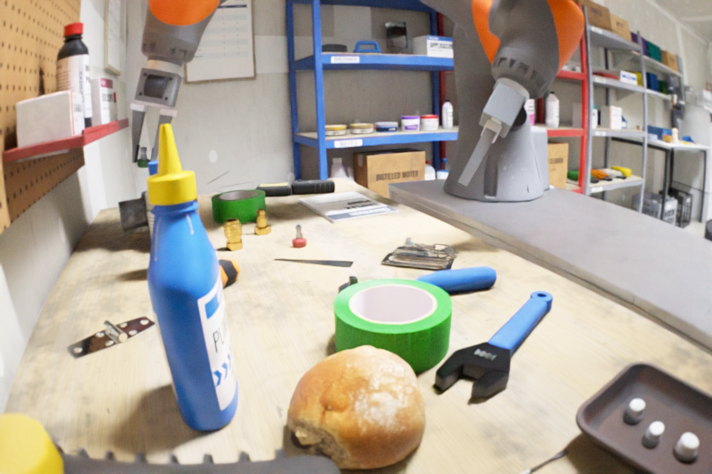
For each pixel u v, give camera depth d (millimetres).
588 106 2537
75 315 474
